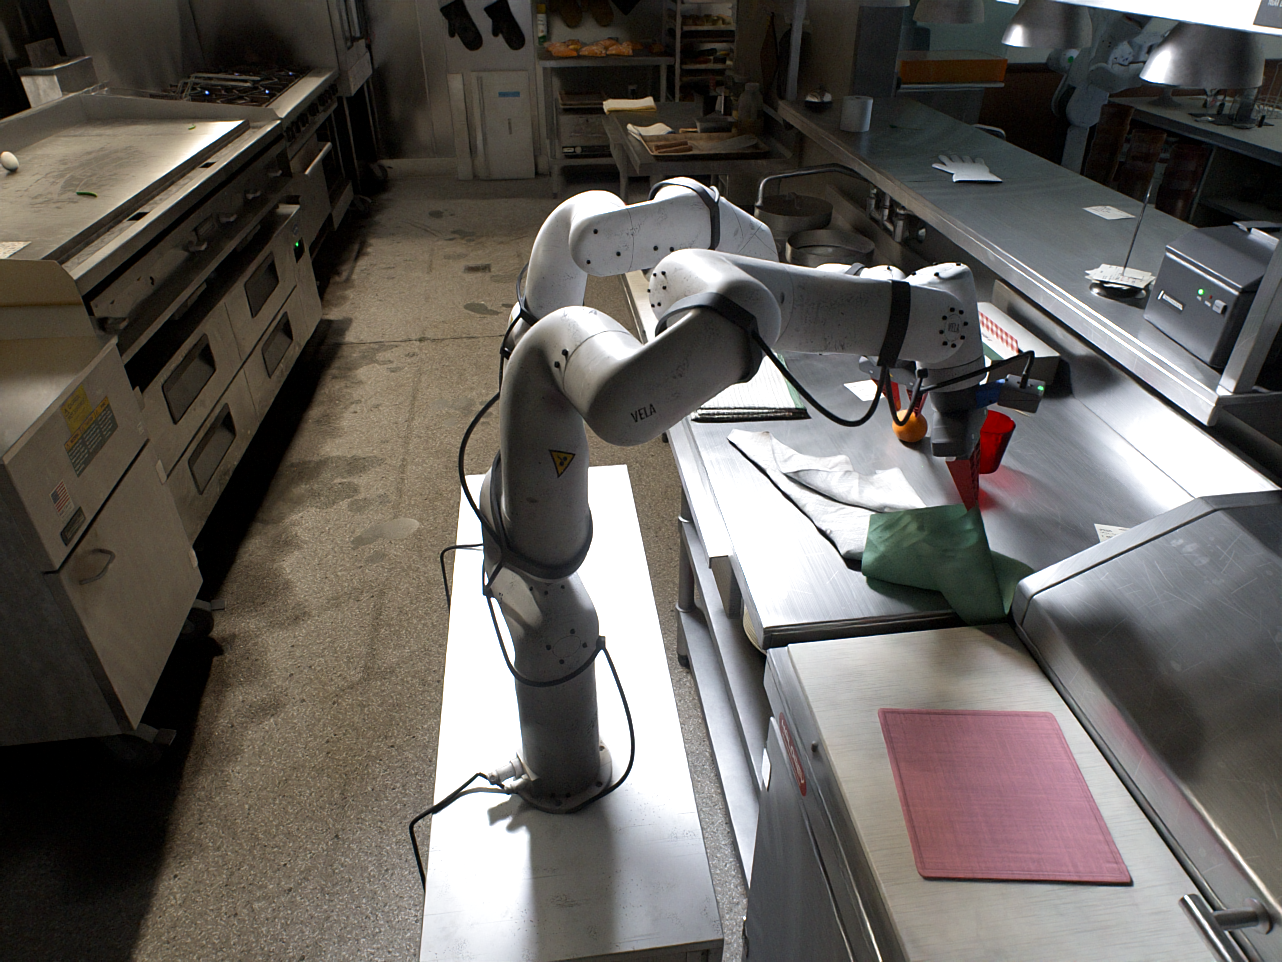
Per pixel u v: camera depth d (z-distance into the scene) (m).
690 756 2.026
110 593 1.806
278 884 1.755
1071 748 0.923
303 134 4.274
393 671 2.250
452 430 3.304
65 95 3.311
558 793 1.037
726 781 1.731
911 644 1.054
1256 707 0.826
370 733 2.079
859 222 2.576
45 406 1.623
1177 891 0.788
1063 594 1.016
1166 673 0.891
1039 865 0.806
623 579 1.400
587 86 6.310
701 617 2.136
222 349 2.719
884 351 0.840
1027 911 0.771
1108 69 3.512
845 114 2.238
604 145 5.870
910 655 1.038
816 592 1.134
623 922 0.923
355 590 2.519
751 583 1.149
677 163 3.126
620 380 0.704
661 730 1.141
